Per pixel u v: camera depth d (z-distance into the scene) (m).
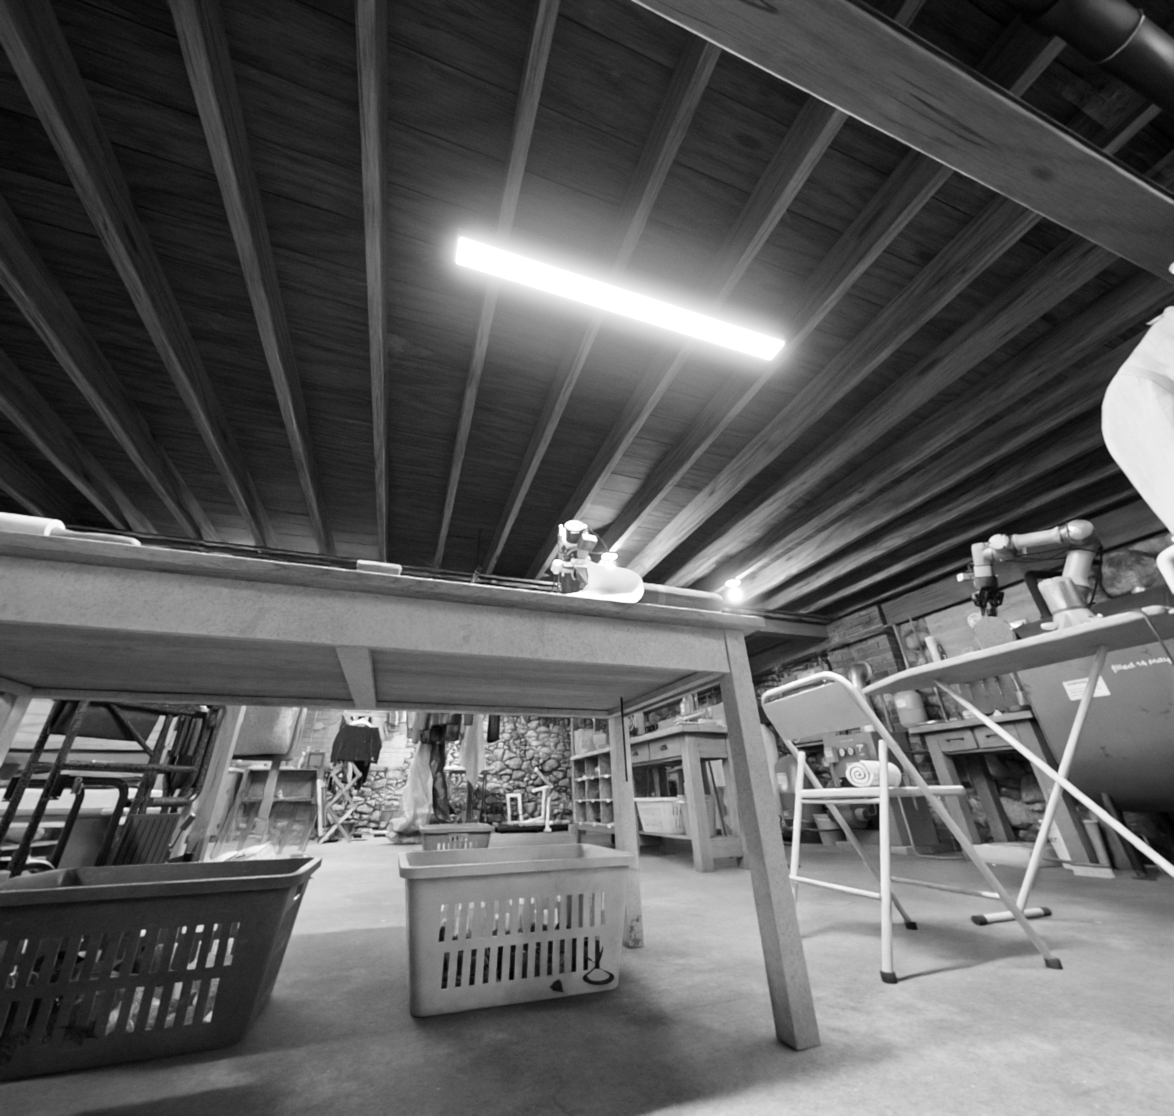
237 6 1.214
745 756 1.064
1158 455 1.396
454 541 3.714
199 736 1.846
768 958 0.932
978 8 1.252
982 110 1.170
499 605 1.026
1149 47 1.099
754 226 1.566
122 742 2.858
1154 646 2.386
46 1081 0.795
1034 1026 0.917
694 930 1.630
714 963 1.301
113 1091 0.763
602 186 1.584
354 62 1.309
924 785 1.354
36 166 1.508
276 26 1.246
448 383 2.315
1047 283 1.795
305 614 0.898
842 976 1.190
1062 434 2.664
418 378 2.284
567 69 1.328
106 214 1.481
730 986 1.140
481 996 1.047
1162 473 1.388
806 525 3.313
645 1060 0.824
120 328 2.020
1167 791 2.356
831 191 1.609
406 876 1.064
